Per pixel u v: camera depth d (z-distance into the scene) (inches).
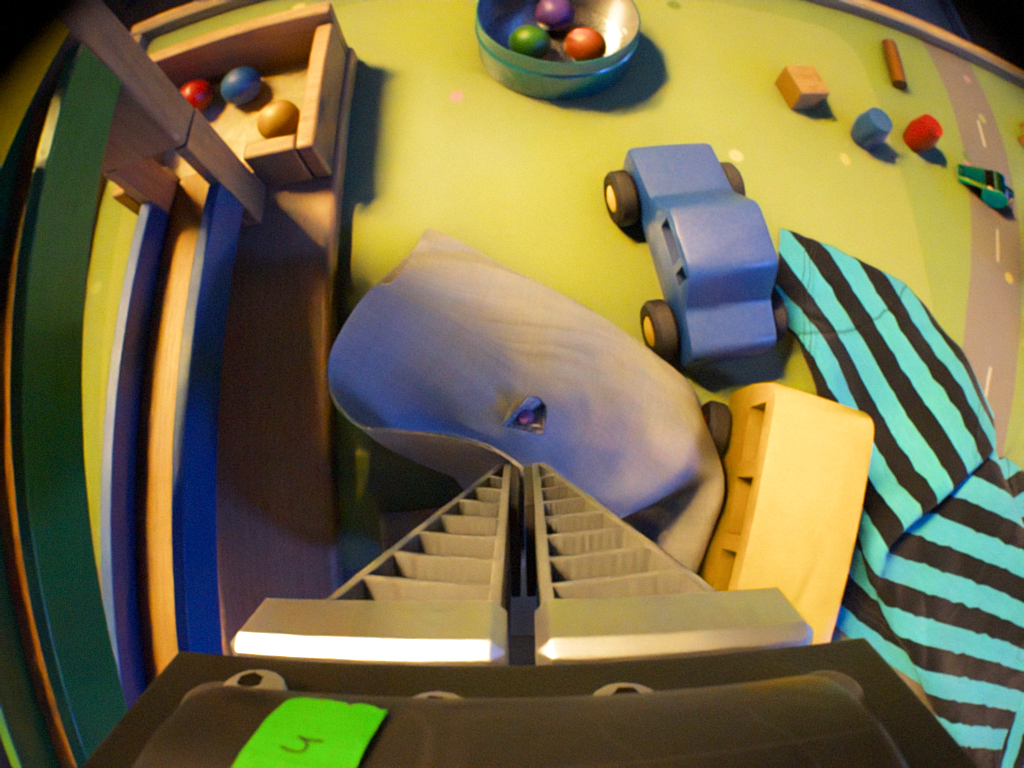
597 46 10.41
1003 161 11.51
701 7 11.37
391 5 11.30
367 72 11.33
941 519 11.28
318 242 10.76
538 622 2.61
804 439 8.72
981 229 11.52
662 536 10.64
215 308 9.04
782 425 8.71
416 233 11.40
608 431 8.66
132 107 5.72
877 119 10.36
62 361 5.11
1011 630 11.15
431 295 9.38
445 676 2.00
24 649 5.58
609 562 3.66
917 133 10.75
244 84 9.77
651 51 11.39
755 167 11.45
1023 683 11.32
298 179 10.58
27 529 4.60
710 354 10.23
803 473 8.72
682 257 9.27
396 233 11.40
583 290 11.45
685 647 2.35
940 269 11.52
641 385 9.47
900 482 10.98
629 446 8.83
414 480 11.46
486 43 10.16
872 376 11.35
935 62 11.45
